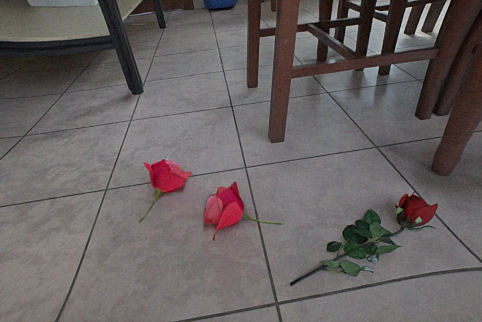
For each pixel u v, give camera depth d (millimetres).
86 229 578
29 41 937
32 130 932
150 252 523
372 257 471
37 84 1269
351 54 707
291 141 766
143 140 828
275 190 623
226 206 490
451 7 649
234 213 515
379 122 805
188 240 537
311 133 789
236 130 832
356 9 1162
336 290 441
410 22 1382
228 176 672
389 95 927
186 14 2266
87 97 1111
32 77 1345
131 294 461
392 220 537
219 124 867
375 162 671
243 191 629
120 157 770
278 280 461
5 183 720
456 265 459
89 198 651
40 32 988
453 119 548
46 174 736
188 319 424
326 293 439
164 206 612
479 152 671
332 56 1252
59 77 1324
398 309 412
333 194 601
